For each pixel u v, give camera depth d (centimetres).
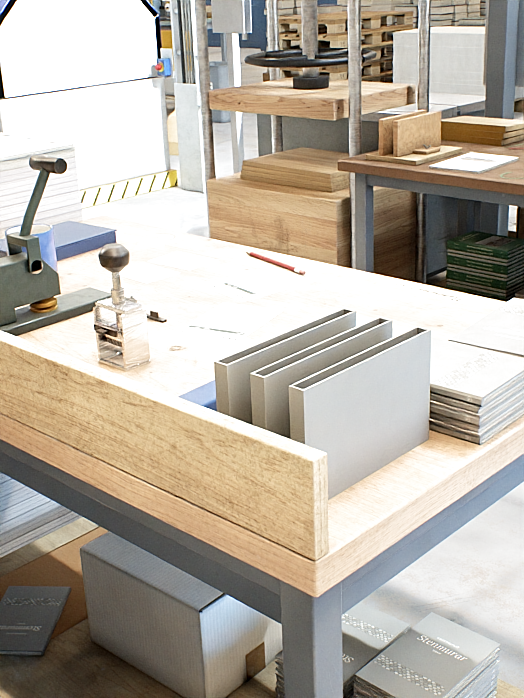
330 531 93.2
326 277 167.2
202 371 131.0
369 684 145.2
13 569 206.5
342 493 99.7
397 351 101.7
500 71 367.3
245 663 169.9
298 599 98.3
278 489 89.2
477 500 127.0
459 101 428.3
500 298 351.0
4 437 122.3
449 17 1021.2
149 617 167.8
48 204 213.3
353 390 97.6
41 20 577.9
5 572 205.6
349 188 369.6
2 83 568.6
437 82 899.8
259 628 170.8
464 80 880.4
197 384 127.0
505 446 110.4
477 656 149.0
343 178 366.4
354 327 107.0
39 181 146.9
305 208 362.4
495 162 308.0
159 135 660.5
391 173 312.8
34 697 169.9
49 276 149.9
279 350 103.7
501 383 109.2
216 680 164.7
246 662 169.9
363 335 105.4
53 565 207.1
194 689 165.2
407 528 98.9
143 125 649.0
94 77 613.2
